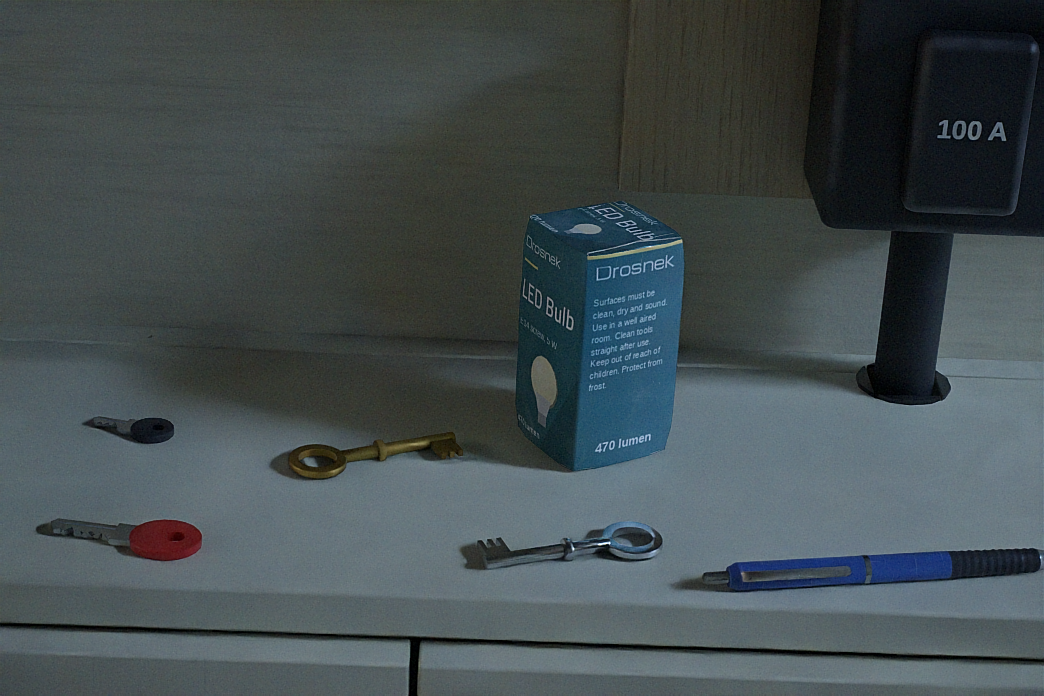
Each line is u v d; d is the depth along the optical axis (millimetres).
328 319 967
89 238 951
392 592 776
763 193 933
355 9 911
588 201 946
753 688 778
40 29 913
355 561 793
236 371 931
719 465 874
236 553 794
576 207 947
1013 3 836
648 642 784
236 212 947
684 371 952
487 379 935
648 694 778
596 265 827
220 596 774
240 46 917
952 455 892
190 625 779
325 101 927
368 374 934
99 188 941
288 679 774
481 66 921
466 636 782
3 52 917
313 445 864
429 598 776
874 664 787
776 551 814
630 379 855
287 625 779
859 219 871
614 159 939
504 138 934
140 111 928
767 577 781
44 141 933
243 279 959
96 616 777
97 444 865
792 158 927
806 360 968
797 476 869
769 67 911
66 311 964
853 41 841
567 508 836
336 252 955
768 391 938
